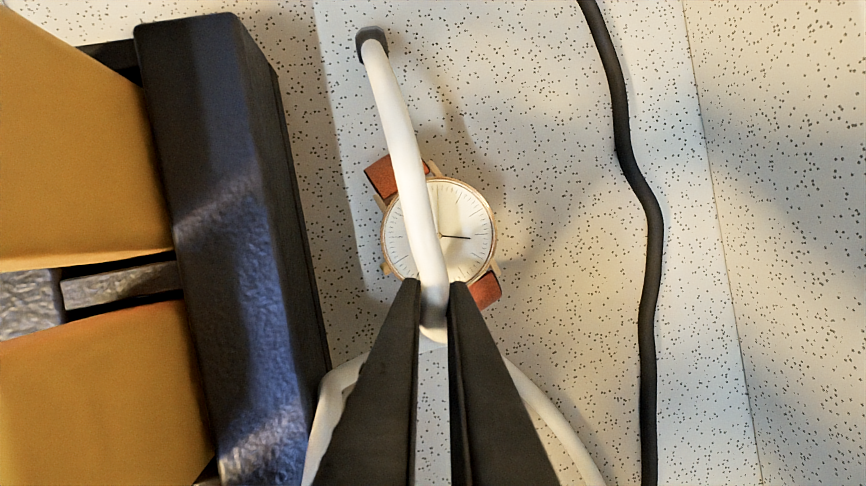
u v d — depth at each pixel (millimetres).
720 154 211
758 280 202
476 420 91
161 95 142
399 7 208
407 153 124
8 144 90
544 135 214
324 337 194
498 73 212
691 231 221
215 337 144
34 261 101
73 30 196
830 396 178
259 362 145
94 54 150
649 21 218
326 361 189
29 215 92
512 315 213
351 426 87
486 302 171
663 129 219
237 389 145
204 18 143
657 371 220
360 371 103
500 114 212
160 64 142
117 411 108
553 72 214
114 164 126
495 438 87
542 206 214
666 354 220
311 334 168
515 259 213
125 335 118
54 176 101
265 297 145
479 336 116
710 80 209
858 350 163
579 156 216
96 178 116
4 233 86
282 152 177
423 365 210
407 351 108
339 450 82
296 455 146
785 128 176
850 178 155
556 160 215
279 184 161
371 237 207
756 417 219
